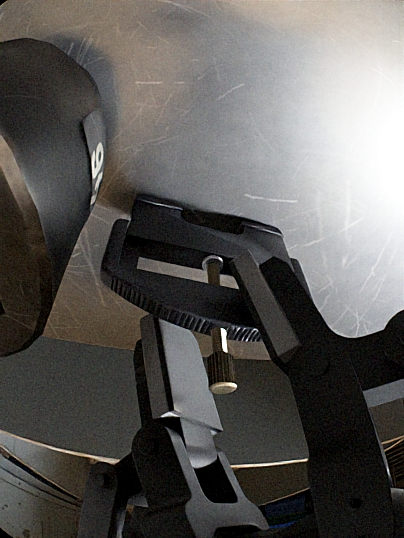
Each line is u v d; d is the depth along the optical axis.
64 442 0.249
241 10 0.077
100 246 0.140
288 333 0.067
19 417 0.251
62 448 0.243
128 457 0.070
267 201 0.130
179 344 0.095
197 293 0.096
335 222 0.138
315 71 0.093
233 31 0.084
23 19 0.064
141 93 0.098
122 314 0.171
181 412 0.071
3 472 0.276
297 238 0.143
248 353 0.201
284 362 0.067
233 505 0.058
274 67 0.093
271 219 0.136
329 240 0.145
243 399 0.333
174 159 0.116
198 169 0.119
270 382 0.355
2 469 0.277
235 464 0.271
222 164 0.119
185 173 0.120
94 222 0.132
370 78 0.093
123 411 0.294
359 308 0.179
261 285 0.080
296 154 0.116
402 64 0.086
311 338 0.067
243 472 0.907
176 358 0.087
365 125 0.107
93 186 0.064
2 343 0.055
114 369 0.329
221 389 0.078
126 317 0.173
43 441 0.241
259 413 0.322
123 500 0.059
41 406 0.270
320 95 0.100
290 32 0.083
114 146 0.110
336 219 0.137
